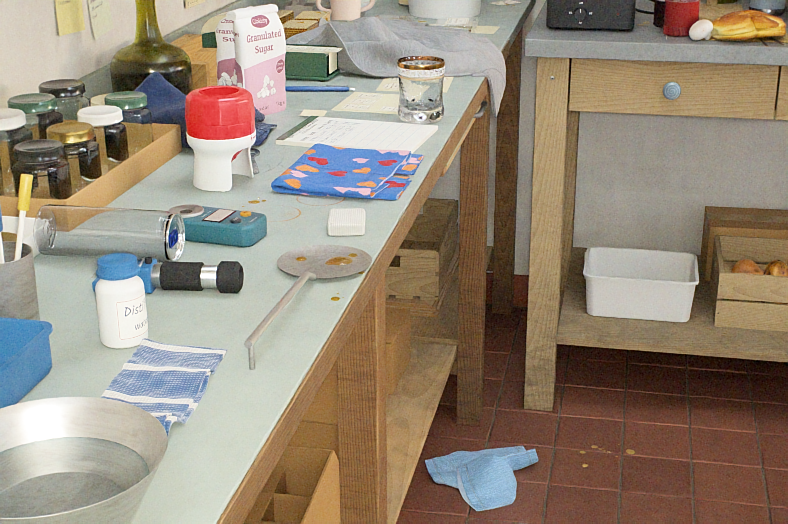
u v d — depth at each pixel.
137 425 0.884
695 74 2.542
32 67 1.811
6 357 1.102
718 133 3.196
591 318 2.916
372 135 1.816
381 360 1.599
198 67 2.029
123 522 0.815
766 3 2.762
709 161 3.228
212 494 0.900
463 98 2.062
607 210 3.335
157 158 1.681
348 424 1.615
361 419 1.608
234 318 1.202
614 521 2.459
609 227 3.351
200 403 1.035
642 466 2.659
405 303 2.925
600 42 2.527
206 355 1.111
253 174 1.654
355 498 1.656
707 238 3.124
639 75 2.566
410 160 1.700
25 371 1.040
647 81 2.568
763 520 2.459
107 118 1.603
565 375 3.083
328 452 2.108
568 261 3.322
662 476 2.620
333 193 1.549
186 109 1.570
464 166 2.606
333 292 1.263
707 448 2.730
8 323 1.089
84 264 1.343
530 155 3.323
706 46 2.487
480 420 2.836
